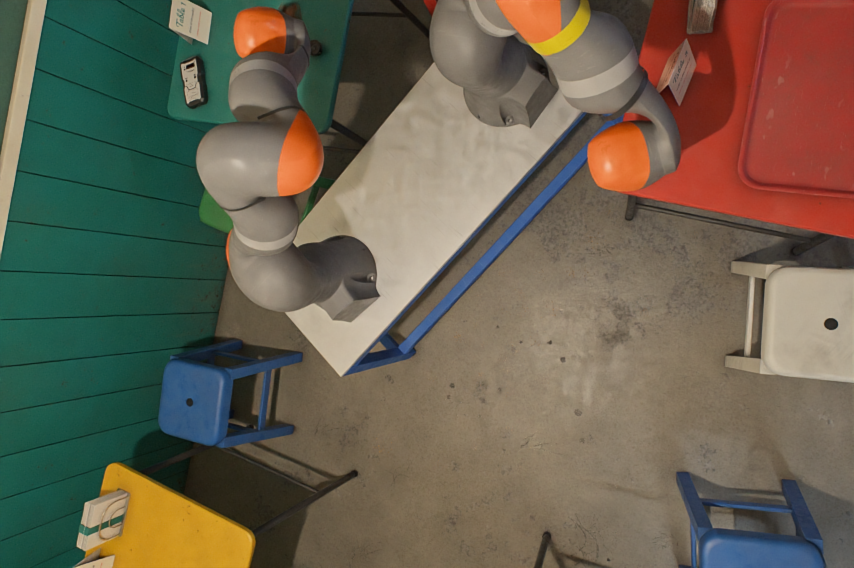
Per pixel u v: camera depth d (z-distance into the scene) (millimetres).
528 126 1581
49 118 1724
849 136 1208
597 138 1059
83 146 1843
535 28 878
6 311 1729
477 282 2220
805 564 1440
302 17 1680
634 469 2006
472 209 1637
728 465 1907
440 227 1668
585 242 2089
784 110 1251
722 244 1936
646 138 1036
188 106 1785
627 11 2064
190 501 1769
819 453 1821
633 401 2015
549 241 2133
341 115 2444
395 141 1724
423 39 2329
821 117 1227
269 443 2513
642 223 2025
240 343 2562
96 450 2147
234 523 1715
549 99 1556
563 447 2091
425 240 1682
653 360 1998
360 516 2355
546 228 2138
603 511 2036
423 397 2279
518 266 2169
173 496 1783
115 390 2170
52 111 1728
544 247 2138
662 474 1975
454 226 1653
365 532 2345
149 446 2395
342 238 1769
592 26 891
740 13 1289
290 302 1388
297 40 1273
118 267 2066
